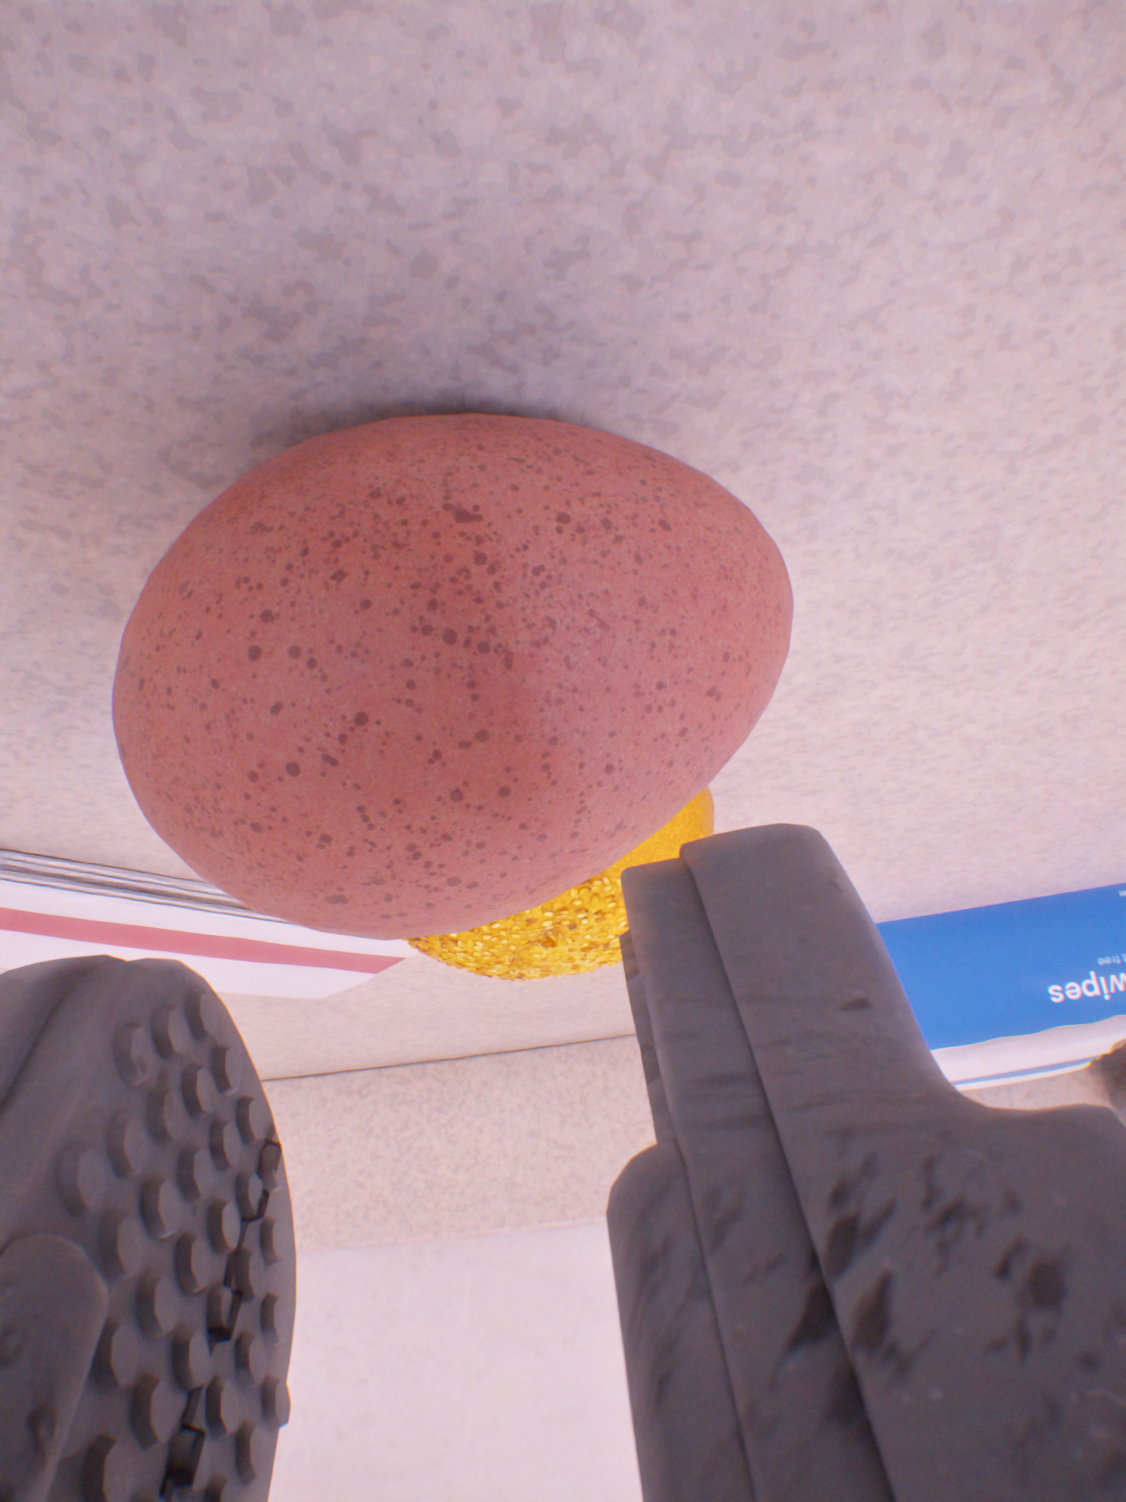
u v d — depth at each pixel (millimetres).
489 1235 434
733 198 104
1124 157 102
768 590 112
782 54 90
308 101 90
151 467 130
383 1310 433
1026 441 141
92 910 234
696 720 108
